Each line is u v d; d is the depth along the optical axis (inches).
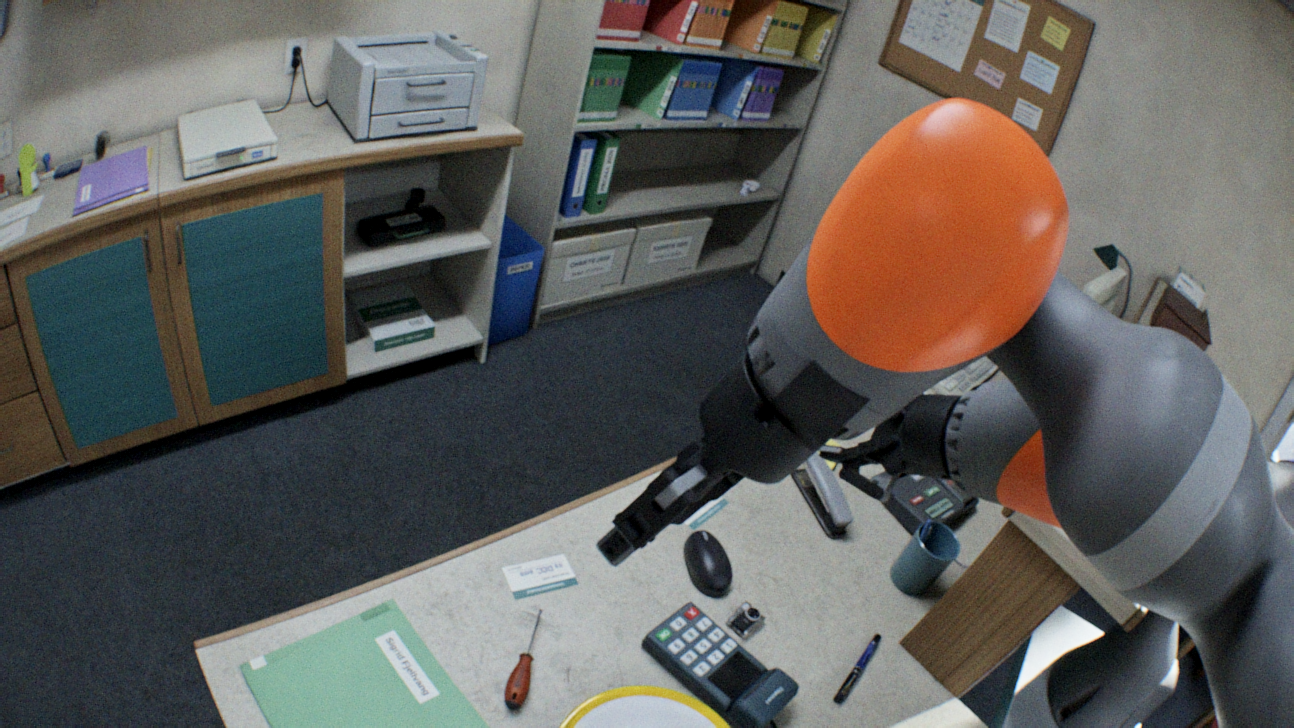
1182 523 8.94
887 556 39.71
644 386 94.64
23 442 42.45
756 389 15.36
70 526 47.39
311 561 58.91
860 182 12.72
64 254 39.70
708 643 30.65
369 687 25.06
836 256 13.11
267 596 53.77
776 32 93.06
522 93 87.47
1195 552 8.73
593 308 106.10
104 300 45.87
